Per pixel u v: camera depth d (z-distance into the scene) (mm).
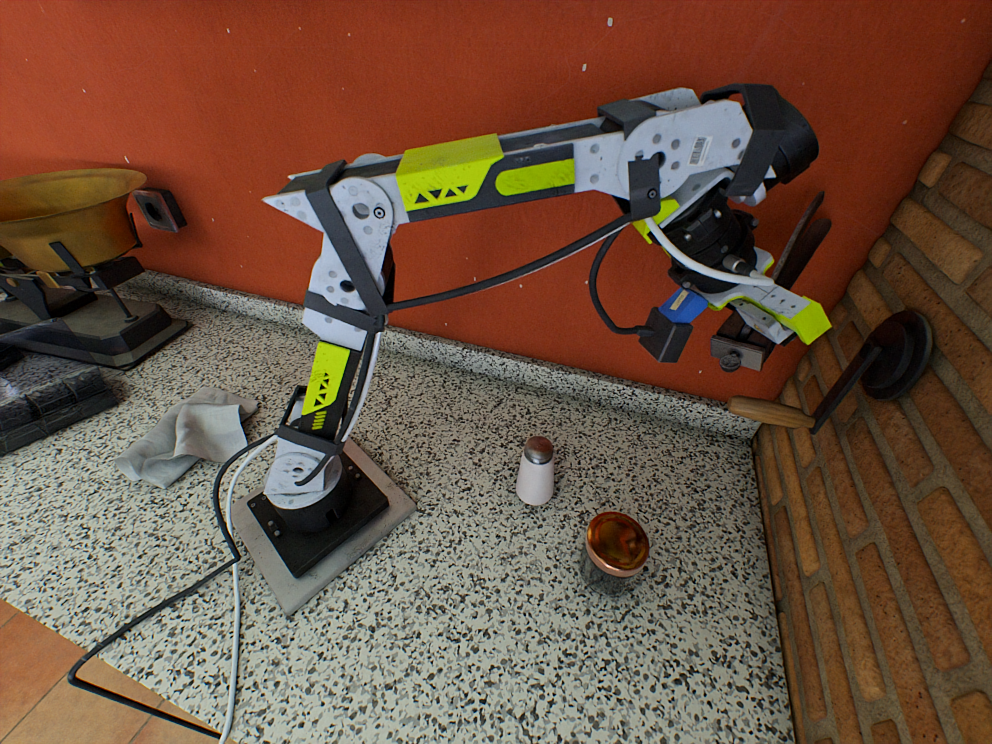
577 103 498
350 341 362
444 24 496
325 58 570
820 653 407
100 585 509
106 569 524
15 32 730
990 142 343
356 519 547
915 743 283
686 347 649
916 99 398
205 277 981
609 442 687
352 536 544
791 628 465
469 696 427
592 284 357
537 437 555
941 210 386
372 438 692
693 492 614
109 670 1187
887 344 388
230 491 516
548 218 599
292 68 595
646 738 402
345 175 304
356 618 482
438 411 741
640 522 577
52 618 481
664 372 692
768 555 548
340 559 521
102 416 728
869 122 420
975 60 371
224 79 643
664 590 507
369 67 557
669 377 694
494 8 470
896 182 441
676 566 530
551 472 560
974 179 348
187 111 705
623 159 274
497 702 423
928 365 356
